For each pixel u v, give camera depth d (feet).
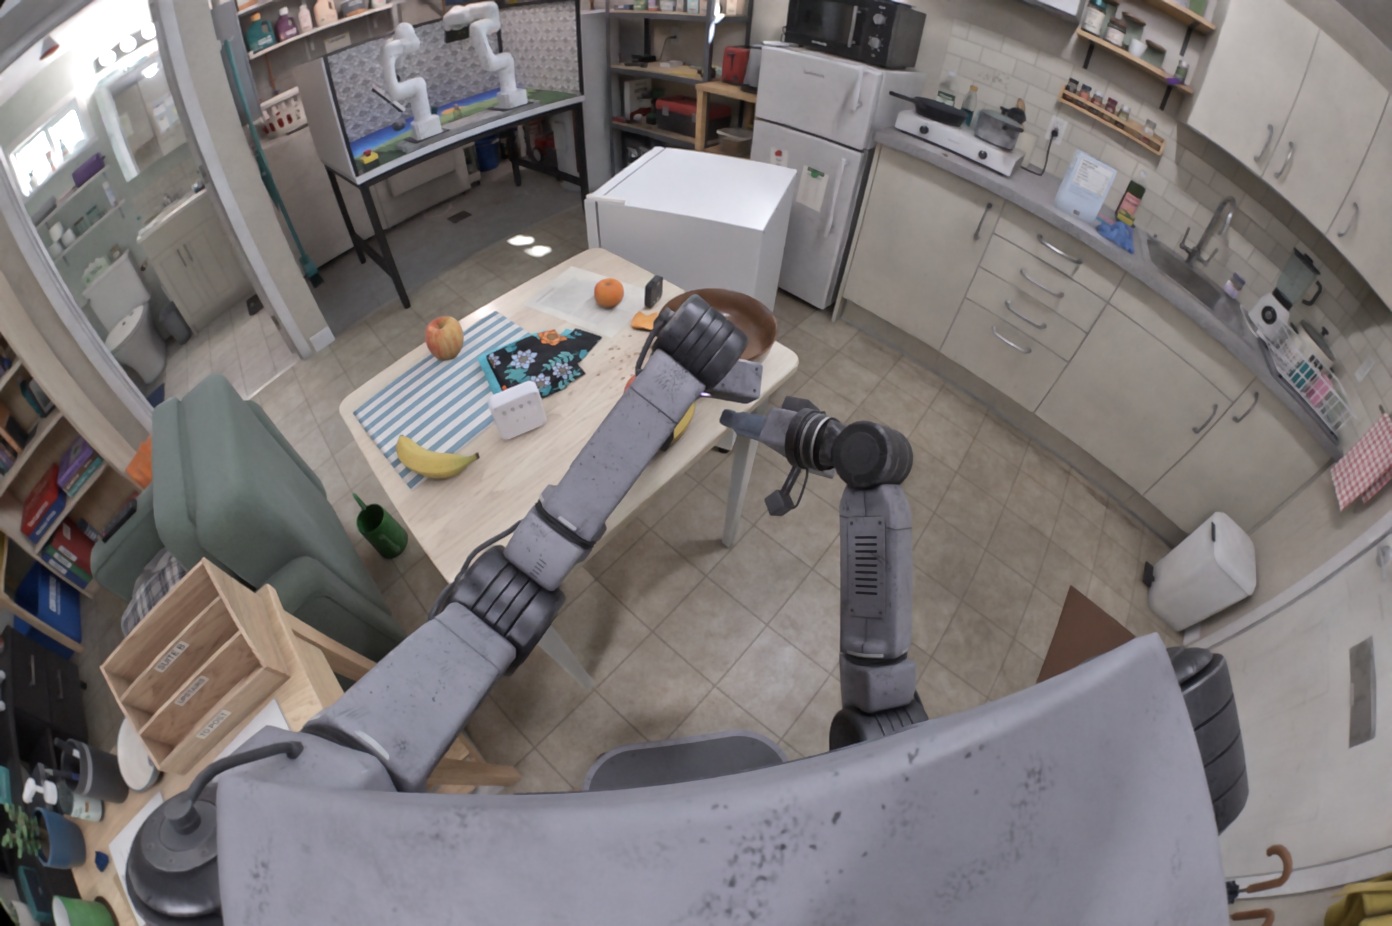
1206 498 4.058
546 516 1.350
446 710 0.817
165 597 1.101
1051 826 0.255
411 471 2.262
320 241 7.439
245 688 1.204
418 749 0.695
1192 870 0.192
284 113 5.497
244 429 2.503
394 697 0.751
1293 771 1.401
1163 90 3.073
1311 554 2.394
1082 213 3.844
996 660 4.123
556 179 9.329
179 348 6.446
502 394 2.256
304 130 5.789
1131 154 3.912
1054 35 3.629
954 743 0.308
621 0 7.136
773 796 0.288
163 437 1.942
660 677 3.999
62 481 2.532
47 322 2.038
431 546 2.033
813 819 0.276
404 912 0.203
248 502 2.008
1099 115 3.899
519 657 1.206
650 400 1.369
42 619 2.038
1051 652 4.123
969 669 4.078
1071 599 4.486
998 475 5.523
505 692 3.788
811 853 0.260
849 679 1.532
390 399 2.550
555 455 2.384
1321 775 1.077
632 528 4.870
